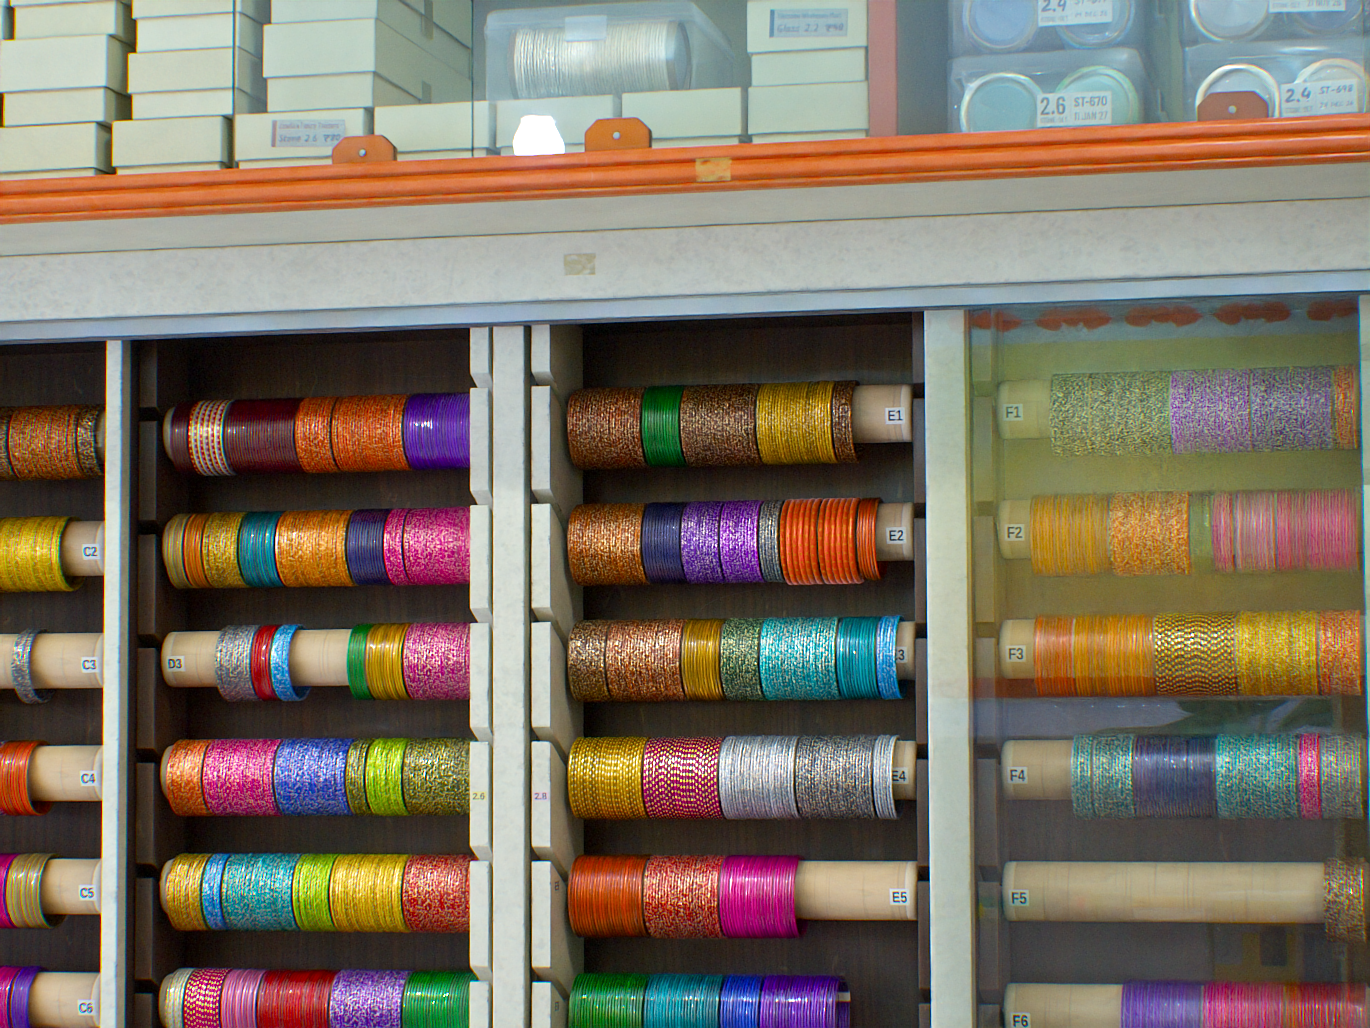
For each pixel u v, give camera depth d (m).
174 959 2.844
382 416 2.784
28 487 2.983
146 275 2.762
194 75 2.668
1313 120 2.383
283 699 2.811
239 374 2.943
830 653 2.675
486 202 2.541
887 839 2.775
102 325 2.774
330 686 2.901
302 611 2.912
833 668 2.674
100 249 2.764
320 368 2.925
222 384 2.946
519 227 2.660
